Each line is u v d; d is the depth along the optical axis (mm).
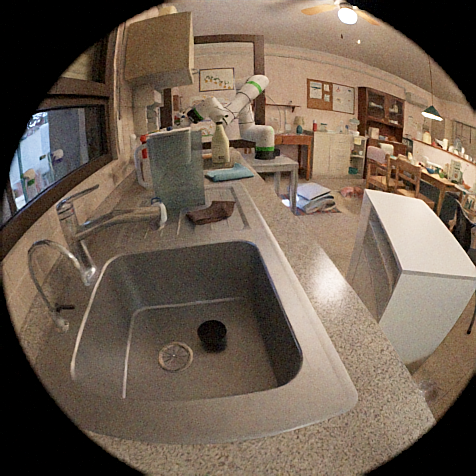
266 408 221
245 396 236
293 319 343
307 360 279
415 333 701
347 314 348
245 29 2208
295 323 336
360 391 229
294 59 3192
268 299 444
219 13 1582
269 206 715
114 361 373
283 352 364
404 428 161
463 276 531
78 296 362
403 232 780
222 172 1041
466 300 567
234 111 1291
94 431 151
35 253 306
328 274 437
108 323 405
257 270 522
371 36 1780
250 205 713
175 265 541
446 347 1049
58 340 261
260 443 182
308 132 3827
